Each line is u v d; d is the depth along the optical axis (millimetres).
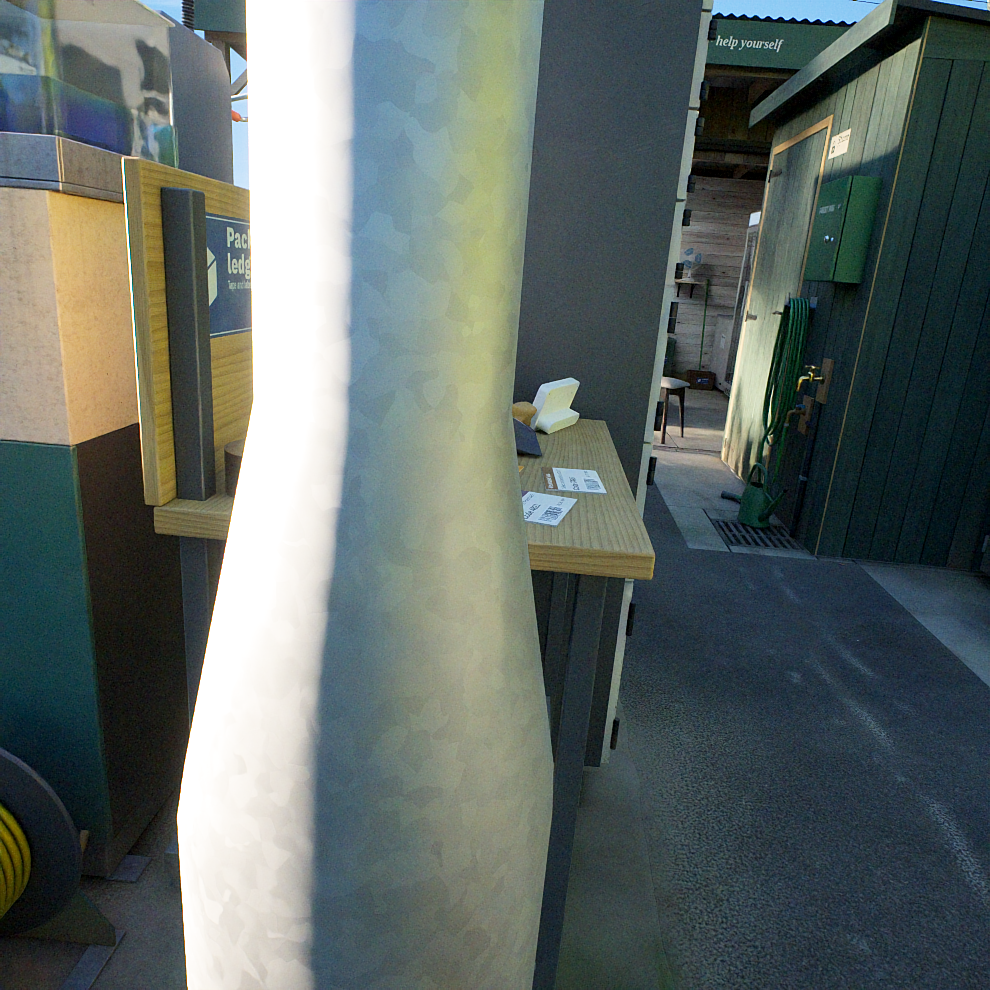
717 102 5806
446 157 201
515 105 213
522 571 260
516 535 256
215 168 1684
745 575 3129
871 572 3279
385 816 231
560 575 1402
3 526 1172
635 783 1773
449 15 191
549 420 1206
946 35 2808
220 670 247
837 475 3316
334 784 229
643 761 1856
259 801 235
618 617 1517
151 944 1269
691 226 8814
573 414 1286
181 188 675
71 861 1152
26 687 1256
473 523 235
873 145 3164
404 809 233
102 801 1314
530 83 218
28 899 1180
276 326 218
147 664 1419
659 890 1464
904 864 1583
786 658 2441
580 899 1429
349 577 222
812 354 3657
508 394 245
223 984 258
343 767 228
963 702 2255
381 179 198
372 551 221
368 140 196
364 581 222
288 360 219
